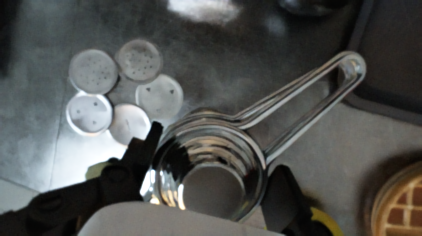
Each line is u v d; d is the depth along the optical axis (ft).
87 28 1.144
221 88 1.037
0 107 1.290
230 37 1.011
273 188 0.452
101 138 1.179
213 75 1.039
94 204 0.251
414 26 0.864
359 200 0.961
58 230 0.234
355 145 0.947
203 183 0.377
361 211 0.963
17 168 1.302
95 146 1.190
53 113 1.224
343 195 0.972
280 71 0.981
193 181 0.376
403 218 0.824
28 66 1.231
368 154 0.940
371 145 0.935
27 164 1.286
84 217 0.251
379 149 0.930
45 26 1.190
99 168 1.132
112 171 0.280
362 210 0.962
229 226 0.220
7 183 5.033
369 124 0.930
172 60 1.071
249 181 0.413
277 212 0.413
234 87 1.025
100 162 1.129
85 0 1.134
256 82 1.004
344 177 0.965
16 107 1.269
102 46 1.136
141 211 0.196
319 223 0.362
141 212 0.196
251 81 1.008
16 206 5.036
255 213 1.053
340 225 0.984
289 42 0.965
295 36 0.958
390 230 0.841
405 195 0.815
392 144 0.920
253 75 1.004
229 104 1.035
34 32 1.207
